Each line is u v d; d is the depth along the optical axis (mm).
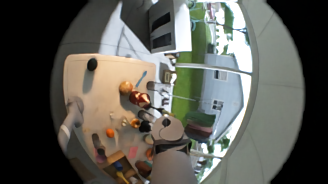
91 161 381
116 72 388
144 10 890
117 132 430
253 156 652
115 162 333
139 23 967
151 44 1343
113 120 404
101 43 571
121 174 325
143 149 695
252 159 626
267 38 521
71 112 90
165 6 720
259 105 1092
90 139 222
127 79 474
